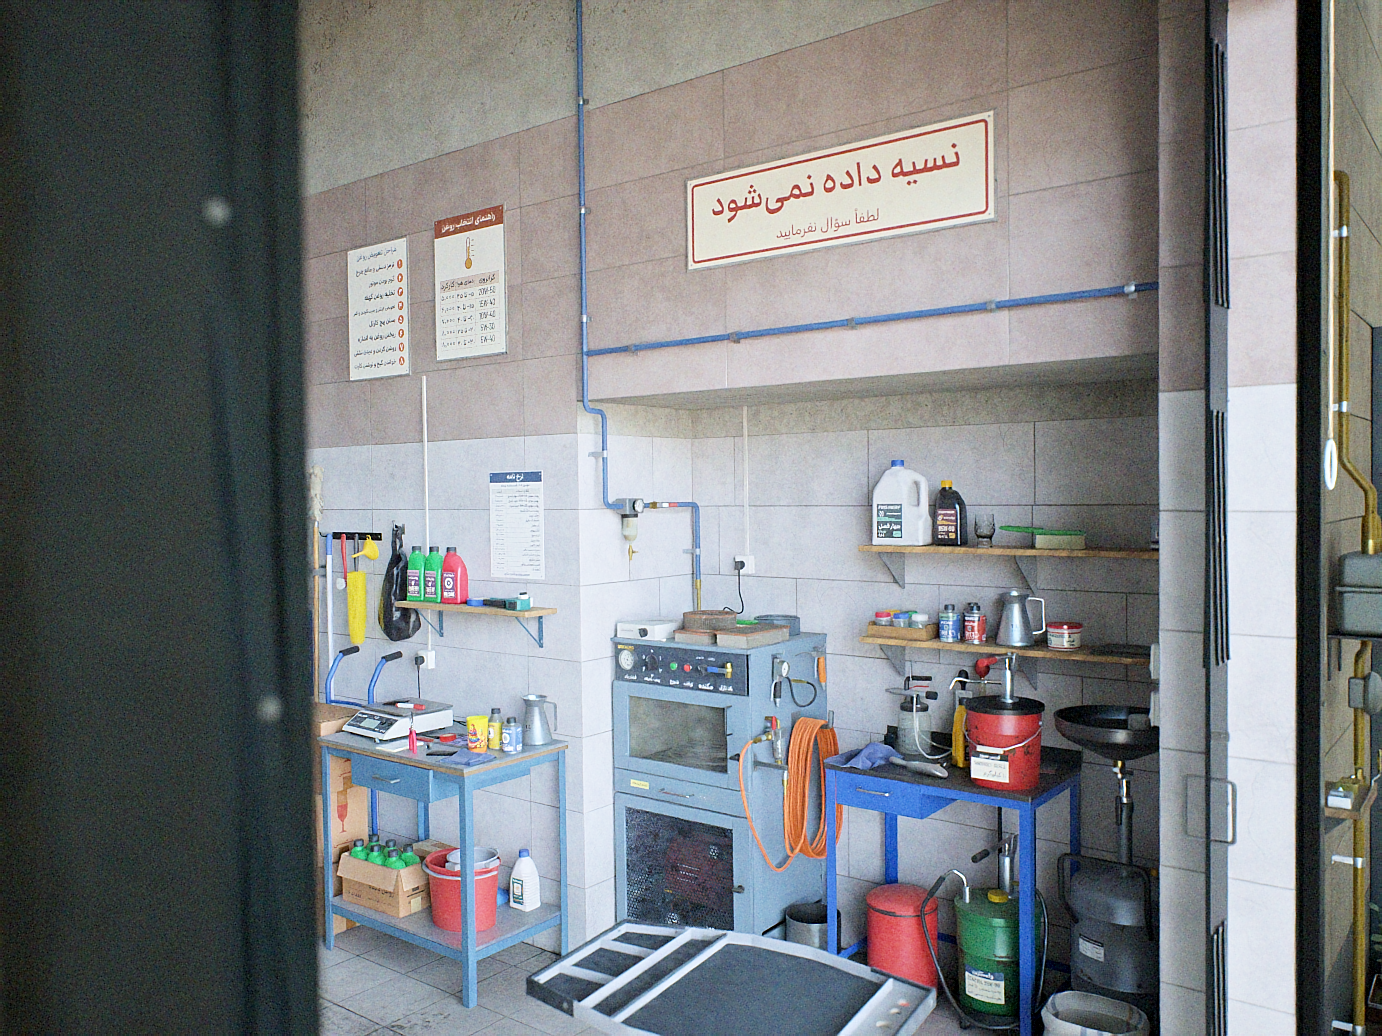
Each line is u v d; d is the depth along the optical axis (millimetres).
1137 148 2895
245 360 638
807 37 3498
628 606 4401
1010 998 3548
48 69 375
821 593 4342
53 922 378
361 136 4922
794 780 4041
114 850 394
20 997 391
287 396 659
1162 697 2696
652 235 3912
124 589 396
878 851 4221
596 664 4255
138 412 400
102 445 390
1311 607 2542
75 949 384
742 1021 2243
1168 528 2676
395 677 4888
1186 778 2510
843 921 4326
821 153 3470
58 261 378
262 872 648
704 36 3745
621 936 2681
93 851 388
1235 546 2586
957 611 3993
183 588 413
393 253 4795
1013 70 3093
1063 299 2997
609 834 4320
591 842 4239
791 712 4123
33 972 384
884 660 4181
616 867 4310
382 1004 3908
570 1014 2292
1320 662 2481
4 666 391
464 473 4566
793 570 4420
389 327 4828
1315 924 2556
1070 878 3754
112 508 393
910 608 4107
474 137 4467
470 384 4527
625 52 3963
